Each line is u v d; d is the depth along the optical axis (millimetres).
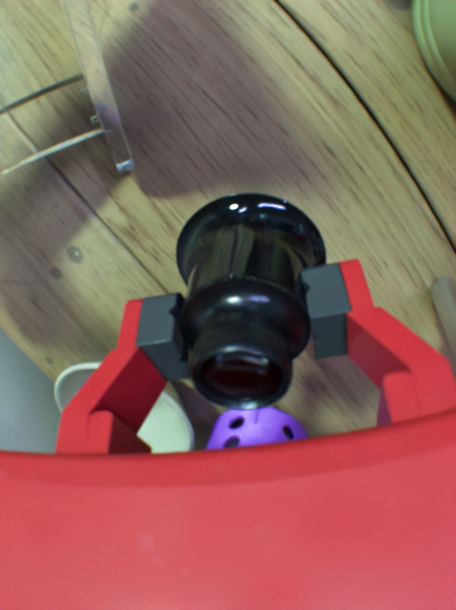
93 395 84
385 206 187
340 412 259
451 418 55
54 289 256
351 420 261
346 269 92
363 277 89
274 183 193
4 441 261
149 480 60
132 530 55
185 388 275
